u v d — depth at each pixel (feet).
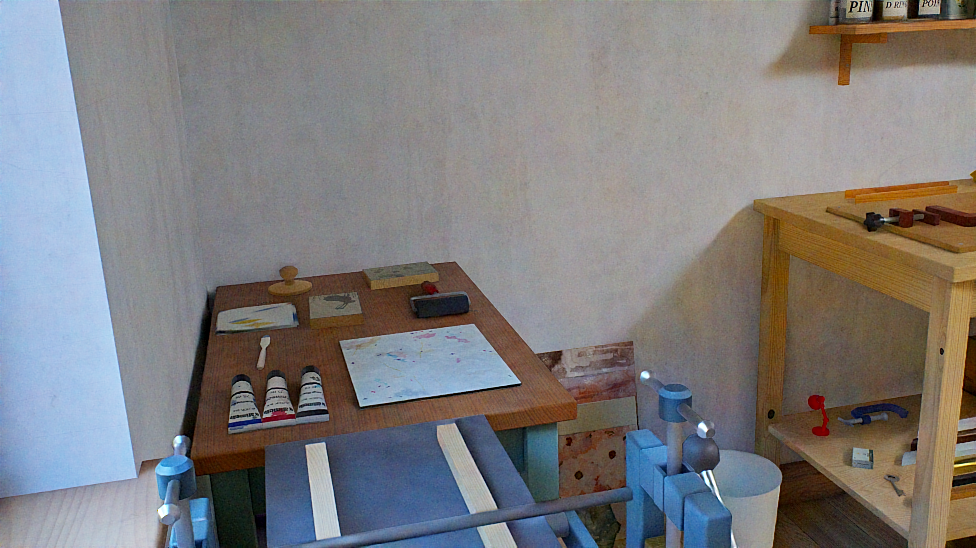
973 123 7.881
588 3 6.779
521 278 7.211
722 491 7.535
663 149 7.228
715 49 7.120
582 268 7.319
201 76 6.245
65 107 2.705
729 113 7.289
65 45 2.662
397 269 6.536
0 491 2.947
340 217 6.730
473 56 6.669
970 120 7.866
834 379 8.213
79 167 2.756
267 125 6.435
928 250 5.692
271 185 6.548
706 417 7.978
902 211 6.115
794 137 7.488
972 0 7.571
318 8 6.319
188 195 5.966
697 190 7.394
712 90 7.202
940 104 7.751
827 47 7.353
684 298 7.620
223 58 6.250
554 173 7.054
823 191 7.686
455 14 6.560
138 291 3.504
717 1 7.023
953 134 7.860
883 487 6.700
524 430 4.403
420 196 6.839
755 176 7.491
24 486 2.962
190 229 5.852
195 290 5.746
